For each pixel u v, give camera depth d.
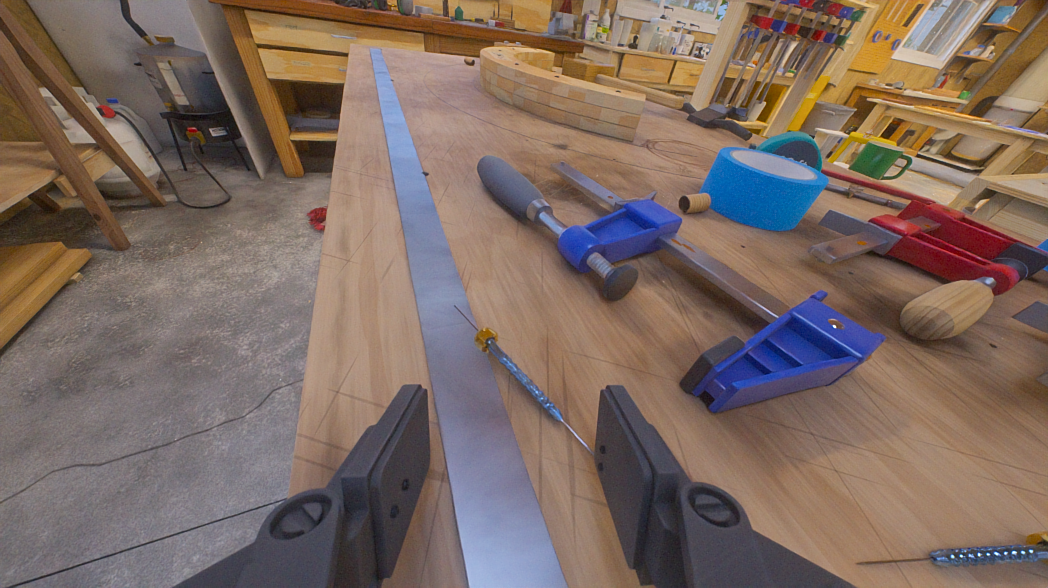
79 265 1.245
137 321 1.126
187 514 0.754
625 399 0.096
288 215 1.742
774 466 0.135
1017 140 2.714
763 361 0.156
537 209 0.241
